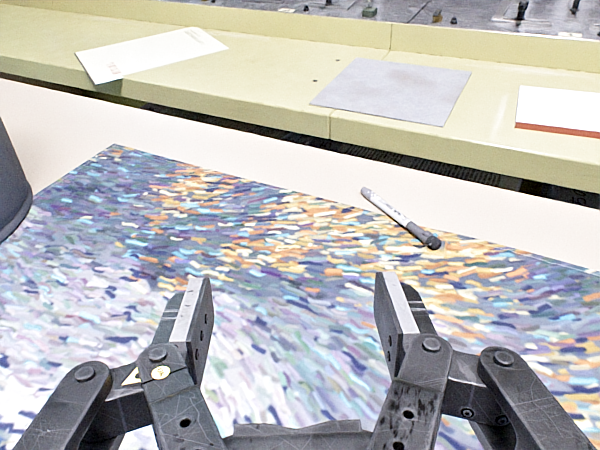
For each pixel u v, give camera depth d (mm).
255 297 442
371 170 599
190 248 501
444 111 805
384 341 159
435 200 543
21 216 551
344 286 446
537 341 387
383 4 1129
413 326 140
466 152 748
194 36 1207
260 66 1024
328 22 1084
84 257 499
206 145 672
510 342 388
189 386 119
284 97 895
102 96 1745
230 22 1208
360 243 492
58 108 798
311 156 633
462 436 331
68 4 1440
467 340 392
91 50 1164
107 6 1371
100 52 1149
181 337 138
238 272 469
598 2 1041
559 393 352
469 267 456
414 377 120
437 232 498
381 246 485
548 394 115
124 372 131
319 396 360
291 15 1116
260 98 897
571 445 102
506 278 443
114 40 1219
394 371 144
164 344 134
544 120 745
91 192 594
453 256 468
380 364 378
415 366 124
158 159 648
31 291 465
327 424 110
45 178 627
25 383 384
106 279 472
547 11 1014
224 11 1196
